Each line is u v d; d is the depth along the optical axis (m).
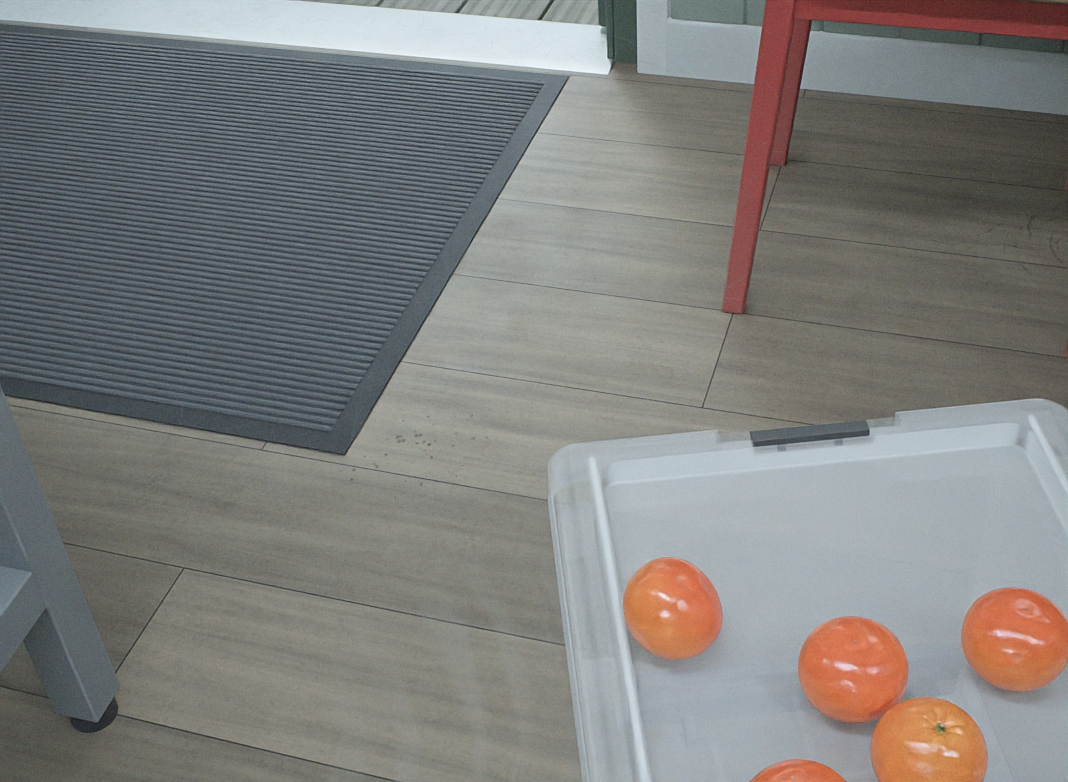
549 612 1.342
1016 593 0.882
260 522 1.455
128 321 1.728
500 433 1.542
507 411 1.569
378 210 1.891
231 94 2.167
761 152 1.531
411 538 1.426
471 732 1.240
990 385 1.560
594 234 1.829
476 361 1.640
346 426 1.559
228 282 1.780
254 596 1.377
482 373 1.623
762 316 1.677
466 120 2.070
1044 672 0.858
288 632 1.339
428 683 1.284
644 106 2.081
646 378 1.601
